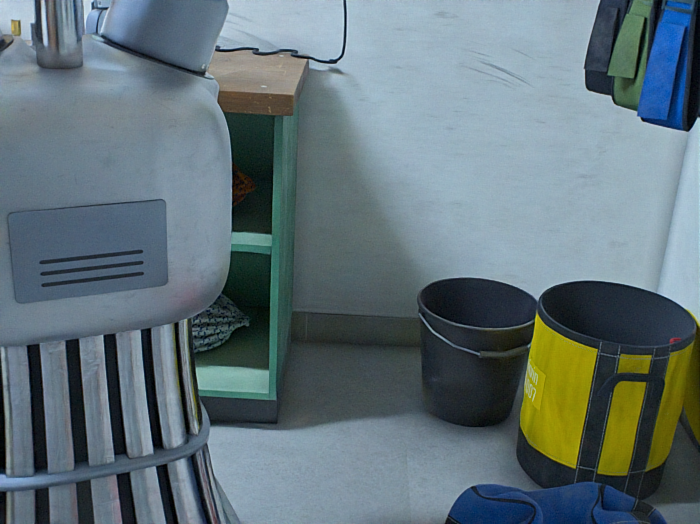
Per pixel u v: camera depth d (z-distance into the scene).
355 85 2.056
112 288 0.957
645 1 1.423
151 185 0.936
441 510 1.679
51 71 0.964
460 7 1.986
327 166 2.131
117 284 0.958
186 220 0.971
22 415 1.012
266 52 1.956
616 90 1.502
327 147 2.113
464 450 1.872
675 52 1.276
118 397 1.076
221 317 1.997
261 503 1.668
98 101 0.911
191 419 1.126
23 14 2.004
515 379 1.936
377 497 1.706
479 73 2.042
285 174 1.757
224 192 1.001
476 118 2.081
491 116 2.079
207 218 0.987
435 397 1.965
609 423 1.624
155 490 1.099
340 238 2.200
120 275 0.954
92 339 1.017
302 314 2.273
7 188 0.873
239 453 1.816
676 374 1.619
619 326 1.864
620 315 1.855
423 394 2.027
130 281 0.963
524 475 1.798
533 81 2.046
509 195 2.152
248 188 1.858
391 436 1.907
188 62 1.048
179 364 1.103
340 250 2.212
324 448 1.851
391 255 2.215
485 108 2.072
